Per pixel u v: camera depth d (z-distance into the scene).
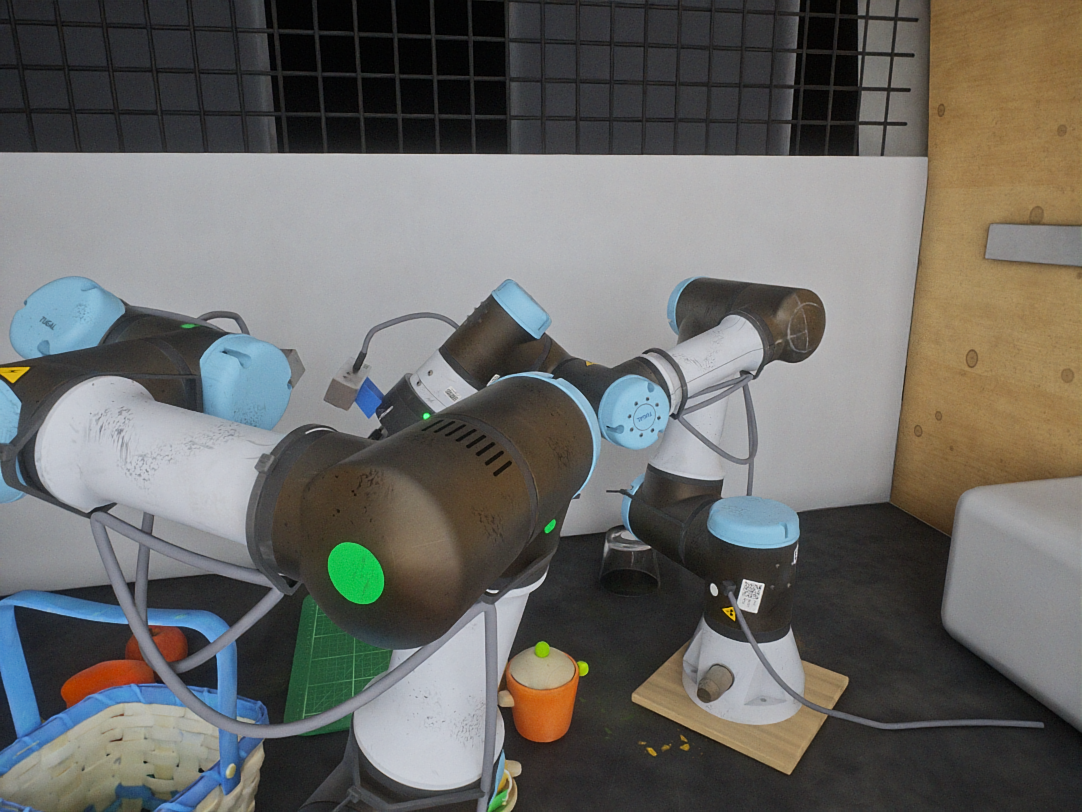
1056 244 0.952
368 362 1.058
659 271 1.120
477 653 0.384
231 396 0.419
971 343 1.117
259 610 0.316
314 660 0.870
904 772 0.694
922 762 0.706
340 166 0.986
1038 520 0.772
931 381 1.203
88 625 0.954
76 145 0.923
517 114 1.144
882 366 1.248
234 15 0.926
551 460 0.335
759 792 0.672
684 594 1.016
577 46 1.024
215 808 0.548
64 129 0.992
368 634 0.272
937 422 1.196
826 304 1.196
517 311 0.679
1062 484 0.858
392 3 0.961
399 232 1.024
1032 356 1.014
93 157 0.921
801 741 0.720
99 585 1.053
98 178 0.928
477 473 0.282
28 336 0.440
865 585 1.034
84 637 0.927
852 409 1.256
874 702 0.792
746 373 0.744
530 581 0.373
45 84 0.975
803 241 1.160
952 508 1.176
